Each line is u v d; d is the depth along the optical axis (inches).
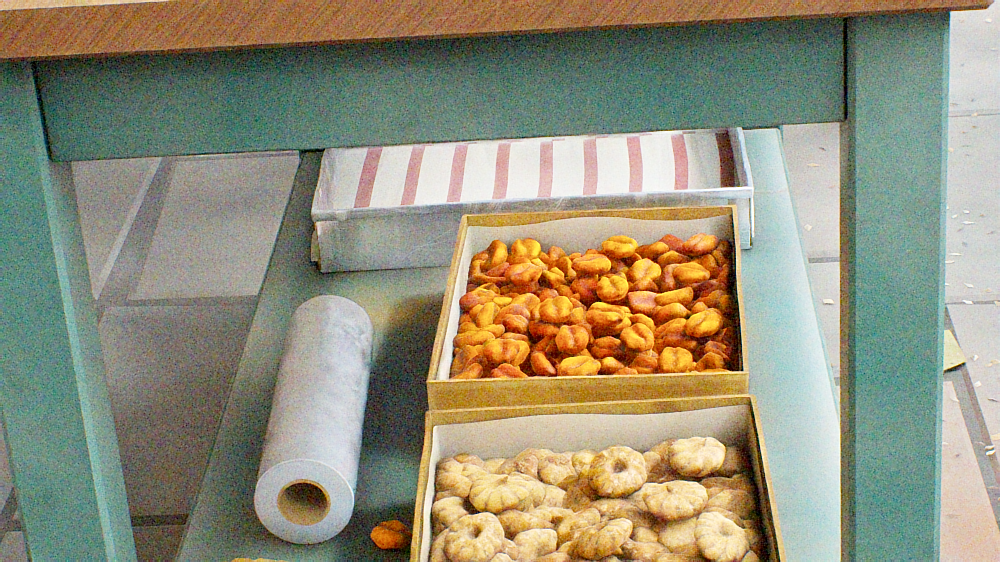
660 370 72.86
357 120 47.88
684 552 64.31
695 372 73.11
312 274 87.03
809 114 47.46
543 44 46.98
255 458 73.85
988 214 106.93
